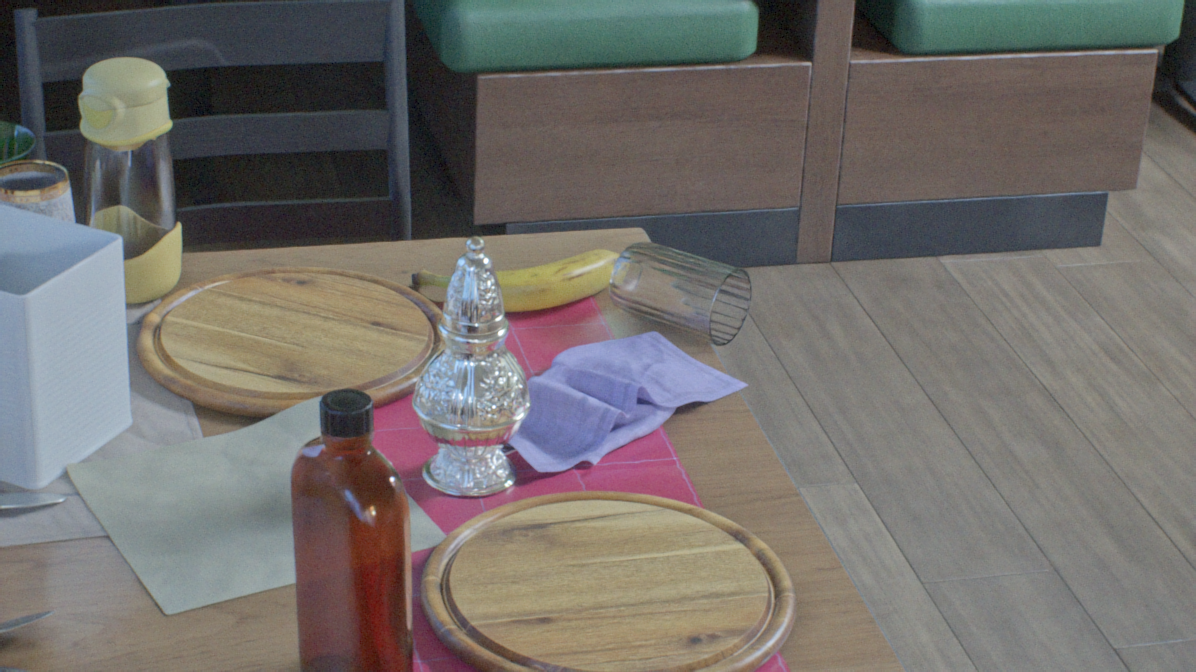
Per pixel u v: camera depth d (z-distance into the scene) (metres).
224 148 2.425
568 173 3.698
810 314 3.705
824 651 1.577
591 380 1.832
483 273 1.675
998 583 3.039
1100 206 3.947
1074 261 3.926
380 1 2.409
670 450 1.802
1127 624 2.966
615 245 2.131
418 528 1.688
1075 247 3.974
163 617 1.577
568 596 1.593
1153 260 3.946
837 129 3.770
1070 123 3.862
